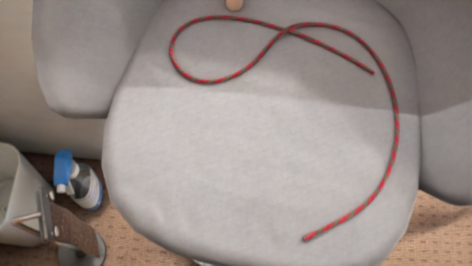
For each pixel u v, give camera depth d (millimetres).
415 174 435
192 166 415
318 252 395
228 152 422
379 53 483
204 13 488
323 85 459
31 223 890
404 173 432
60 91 423
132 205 404
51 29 394
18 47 575
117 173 414
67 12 396
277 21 489
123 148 423
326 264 393
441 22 465
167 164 415
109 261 988
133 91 448
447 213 1087
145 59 464
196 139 426
